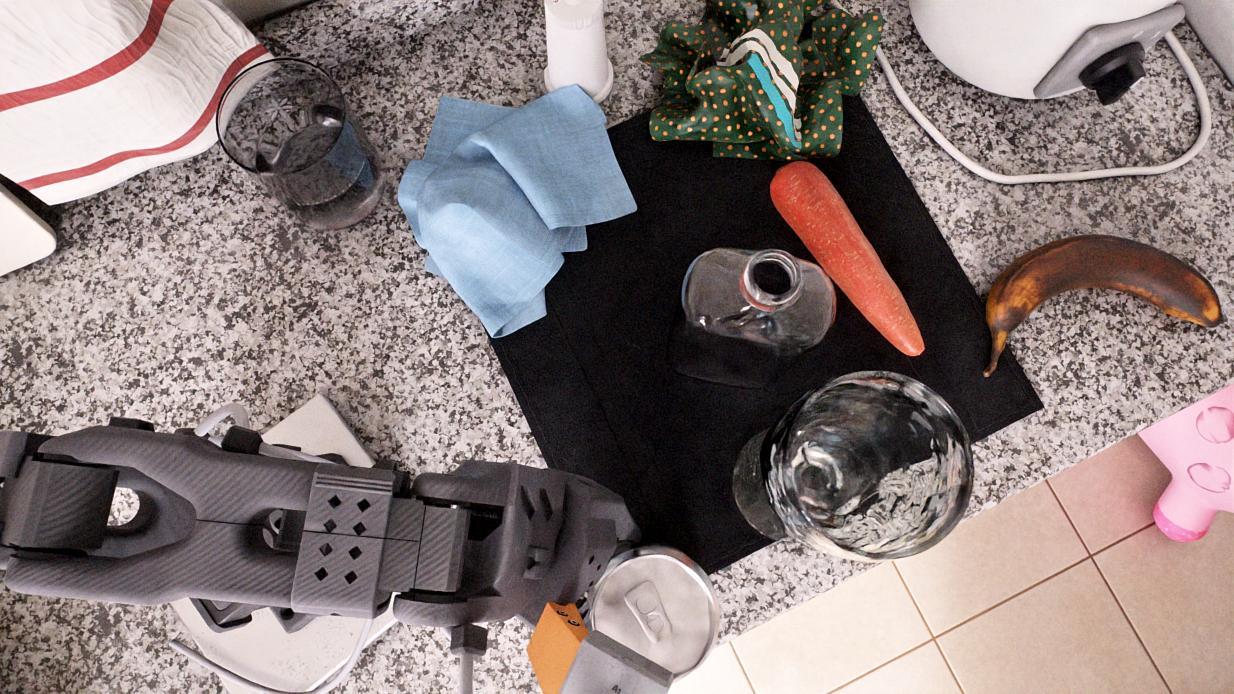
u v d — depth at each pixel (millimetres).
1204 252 542
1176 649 1319
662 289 531
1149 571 1345
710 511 500
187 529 317
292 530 362
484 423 516
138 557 260
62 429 514
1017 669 1311
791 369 520
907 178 549
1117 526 1361
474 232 514
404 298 533
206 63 461
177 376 522
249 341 527
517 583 297
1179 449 1223
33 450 278
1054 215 548
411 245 541
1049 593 1337
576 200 533
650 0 583
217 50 463
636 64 571
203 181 551
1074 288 522
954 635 1322
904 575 1343
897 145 558
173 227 544
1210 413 1165
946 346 523
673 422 512
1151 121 563
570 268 534
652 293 531
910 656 1315
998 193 551
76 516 265
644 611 382
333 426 502
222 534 263
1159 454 1277
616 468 506
